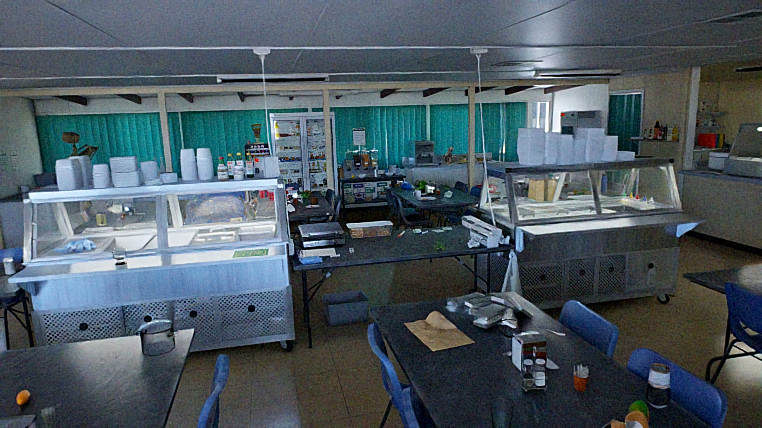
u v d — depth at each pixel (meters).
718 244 6.719
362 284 5.578
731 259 6.051
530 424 1.774
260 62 4.661
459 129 9.929
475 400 1.933
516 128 10.185
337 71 5.824
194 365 3.849
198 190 3.759
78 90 6.898
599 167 4.440
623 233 4.436
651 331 4.180
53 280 3.492
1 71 4.718
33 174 8.128
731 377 3.437
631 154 4.567
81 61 4.165
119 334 3.870
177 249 3.651
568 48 4.345
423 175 10.023
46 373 2.251
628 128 8.302
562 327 2.556
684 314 4.500
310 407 3.241
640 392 1.951
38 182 8.122
